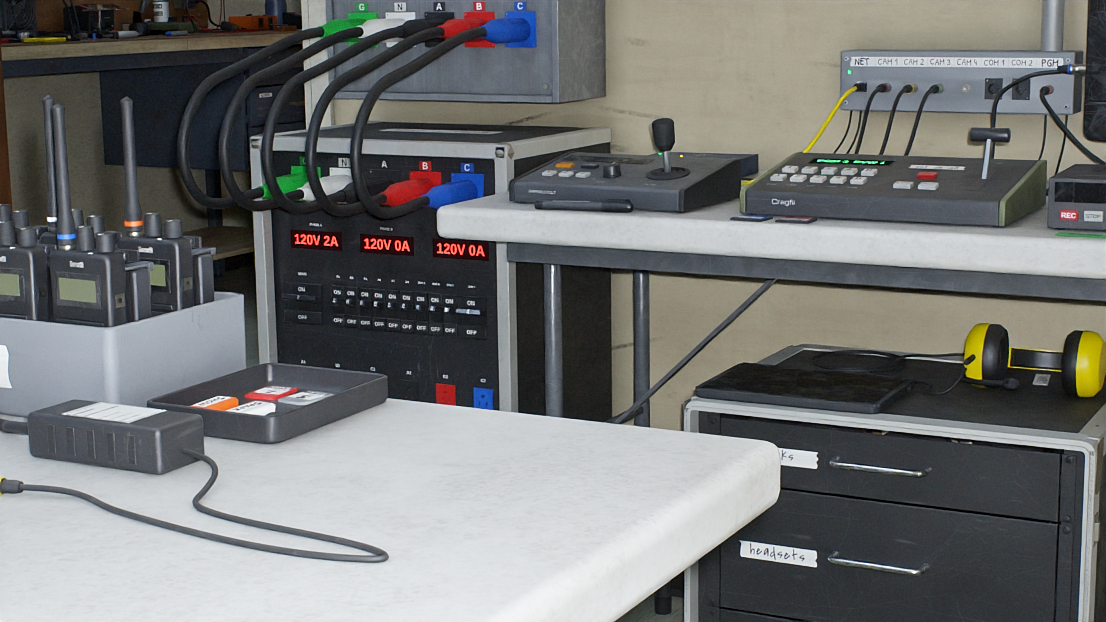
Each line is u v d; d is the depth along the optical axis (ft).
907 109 8.670
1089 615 7.026
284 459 3.641
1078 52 8.322
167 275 4.140
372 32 9.222
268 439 3.744
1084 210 6.787
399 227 9.061
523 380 8.915
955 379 8.041
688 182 7.590
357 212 8.378
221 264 21.215
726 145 9.353
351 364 9.345
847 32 8.947
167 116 18.722
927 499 7.310
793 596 7.666
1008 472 7.132
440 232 7.874
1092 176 6.857
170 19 18.879
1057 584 7.119
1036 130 8.593
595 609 2.973
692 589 7.833
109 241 3.925
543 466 3.563
